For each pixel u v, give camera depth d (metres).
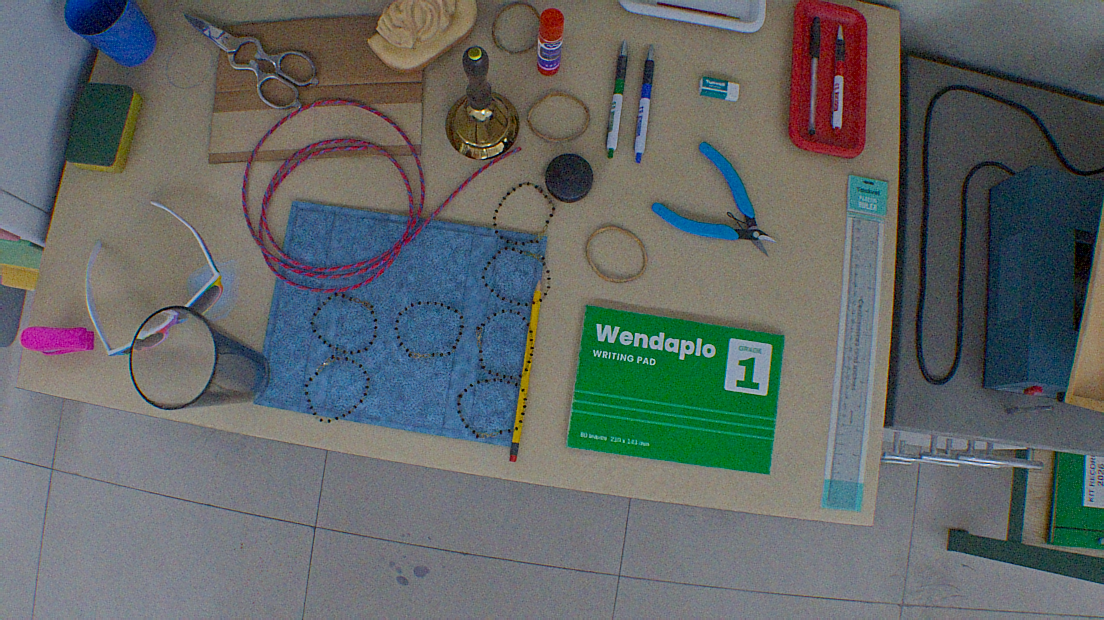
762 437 0.776
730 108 0.835
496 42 0.839
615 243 0.811
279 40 0.836
